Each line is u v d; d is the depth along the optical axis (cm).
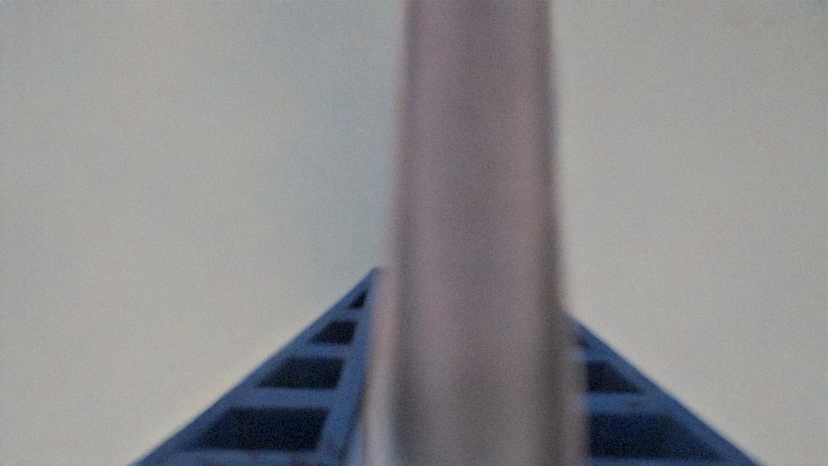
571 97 27.0
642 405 7.1
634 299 27.2
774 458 27.4
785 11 26.9
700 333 27.2
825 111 27.0
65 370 27.2
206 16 26.9
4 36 26.9
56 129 27.0
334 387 8.5
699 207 27.1
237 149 27.0
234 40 26.9
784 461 27.4
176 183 27.0
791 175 27.0
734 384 27.3
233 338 27.2
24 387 27.3
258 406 7.2
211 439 6.9
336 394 7.4
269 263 27.1
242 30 26.9
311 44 26.9
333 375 8.4
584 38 26.9
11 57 26.9
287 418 7.2
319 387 8.5
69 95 26.9
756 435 27.3
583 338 8.7
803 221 27.1
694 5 26.9
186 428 6.7
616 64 26.9
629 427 7.0
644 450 7.2
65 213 27.1
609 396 7.2
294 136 27.0
